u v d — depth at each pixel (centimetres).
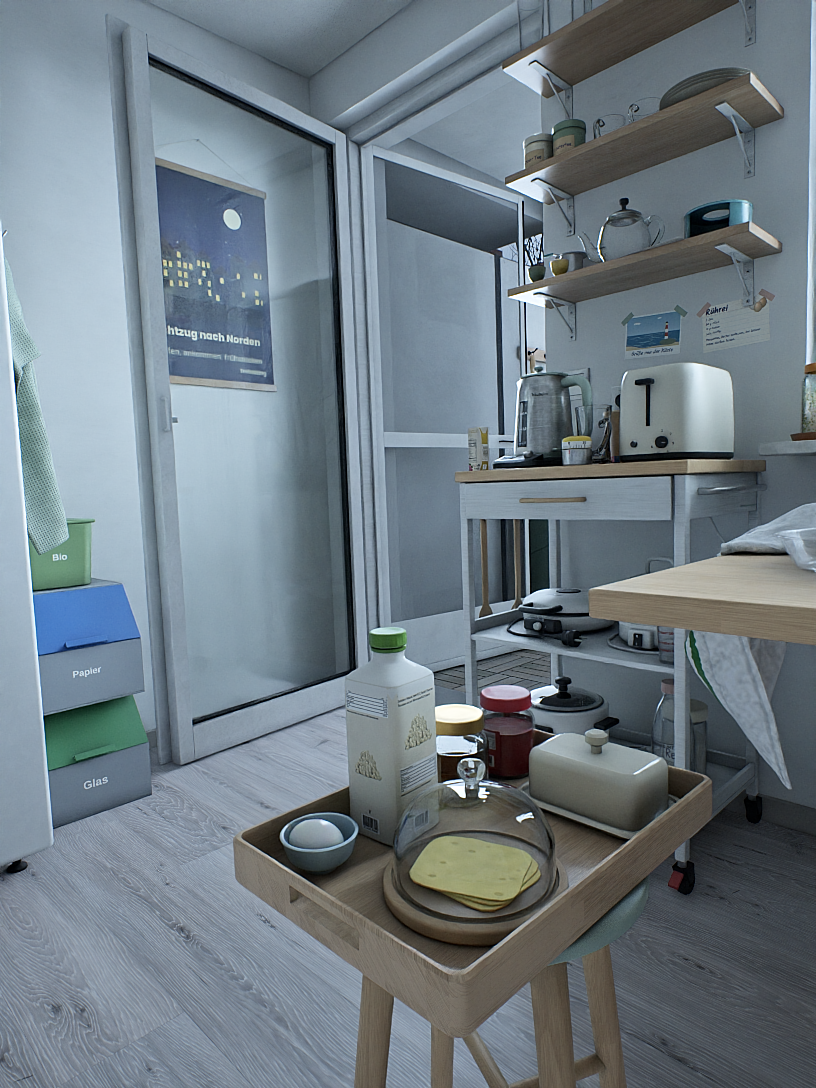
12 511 140.1
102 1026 106.8
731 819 164.1
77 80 201.3
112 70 188.5
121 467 214.6
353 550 258.7
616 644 151.7
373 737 68.7
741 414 159.8
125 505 216.0
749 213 144.8
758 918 127.1
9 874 151.2
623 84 172.7
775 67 148.6
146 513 199.9
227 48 234.4
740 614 38.6
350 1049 100.7
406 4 219.5
